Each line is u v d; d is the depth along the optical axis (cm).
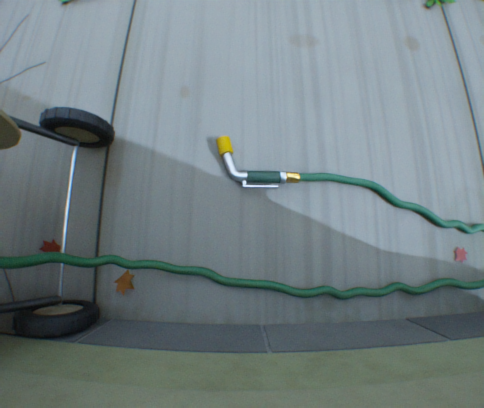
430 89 69.7
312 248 61.0
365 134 66.5
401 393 27.6
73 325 44.1
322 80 69.3
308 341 46.8
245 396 28.7
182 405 26.6
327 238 61.5
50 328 41.3
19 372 29.5
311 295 57.1
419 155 65.7
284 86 68.7
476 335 43.4
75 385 28.5
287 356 39.9
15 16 73.8
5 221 61.2
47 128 50.8
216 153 65.0
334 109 67.7
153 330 51.4
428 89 69.6
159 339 46.7
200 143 65.4
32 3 74.8
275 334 51.0
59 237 60.7
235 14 73.3
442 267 60.4
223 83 68.7
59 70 69.5
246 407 26.6
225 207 62.6
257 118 66.9
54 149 64.9
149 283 59.1
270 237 61.4
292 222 62.1
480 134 67.4
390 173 64.7
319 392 29.2
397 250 61.1
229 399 28.1
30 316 41.9
